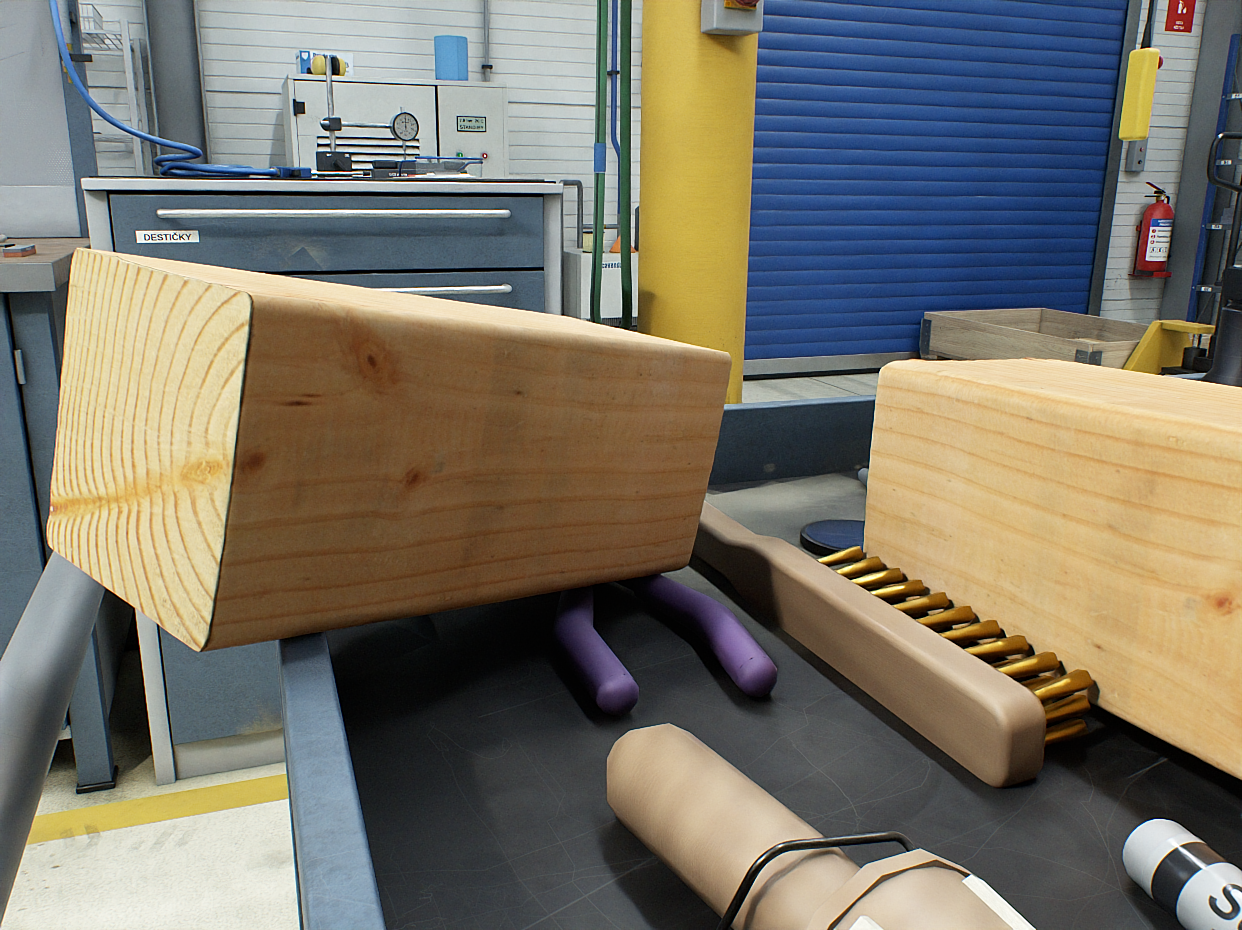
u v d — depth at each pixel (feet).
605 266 14.858
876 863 0.584
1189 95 19.824
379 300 0.984
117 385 0.887
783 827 0.688
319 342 0.812
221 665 5.649
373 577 0.922
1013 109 18.327
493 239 5.560
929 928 0.540
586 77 15.875
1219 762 0.864
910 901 0.558
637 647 1.193
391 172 7.146
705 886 0.703
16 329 5.008
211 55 14.082
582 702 1.065
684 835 0.729
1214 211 20.250
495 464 1.000
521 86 15.573
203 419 0.804
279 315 0.780
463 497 0.979
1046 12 18.034
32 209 6.666
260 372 0.778
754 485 1.843
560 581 1.134
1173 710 0.901
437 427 0.929
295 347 0.796
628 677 1.023
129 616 7.055
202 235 5.072
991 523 1.094
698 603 1.211
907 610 1.132
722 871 0.685
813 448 1.912
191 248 5.070
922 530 1.200
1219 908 0.704
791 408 1.874
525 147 15.824
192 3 13.528
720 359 1.263
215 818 5.469
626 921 0.750
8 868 0.733
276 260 5.217
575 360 1.053
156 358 0.845
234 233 5.119
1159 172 20.054
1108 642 0.961
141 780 5.807
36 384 5.098
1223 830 0.864
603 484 1.143
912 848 0.687
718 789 0.739
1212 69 19.361
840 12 16.746
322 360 0.818
